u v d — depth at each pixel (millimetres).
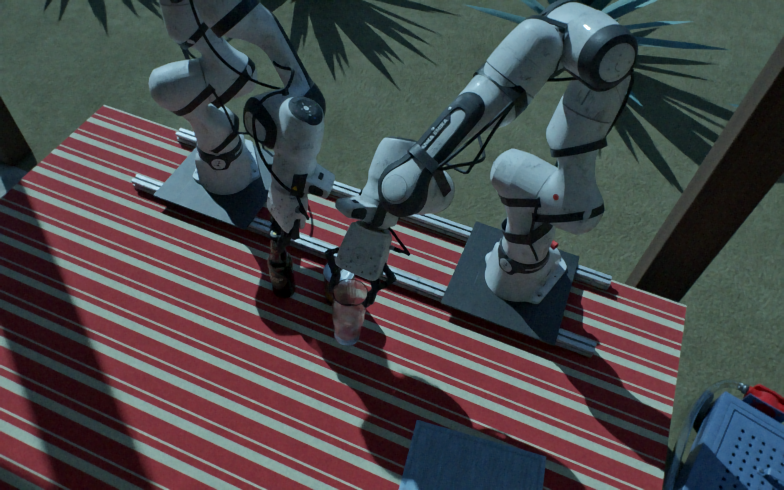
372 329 1506
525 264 1430
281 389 1400
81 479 1260
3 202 1695
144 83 3388
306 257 1630
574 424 1382
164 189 1704
